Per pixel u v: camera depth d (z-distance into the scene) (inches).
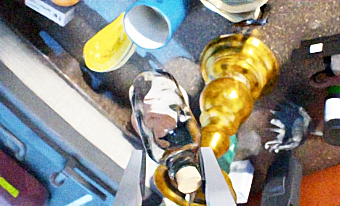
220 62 21.17
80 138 24.90
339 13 18.38
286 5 19.09
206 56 22.75
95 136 26.38
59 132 23.72
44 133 23.97
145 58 24.98
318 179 27.88
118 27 22.08
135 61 25.46
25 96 22.63
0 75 21.54
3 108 22.71
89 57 24.23
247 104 19.54
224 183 7.07
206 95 19.69
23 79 23.32
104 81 28.00
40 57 24.86
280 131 24.88
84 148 24.80
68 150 24.50
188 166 7.48
